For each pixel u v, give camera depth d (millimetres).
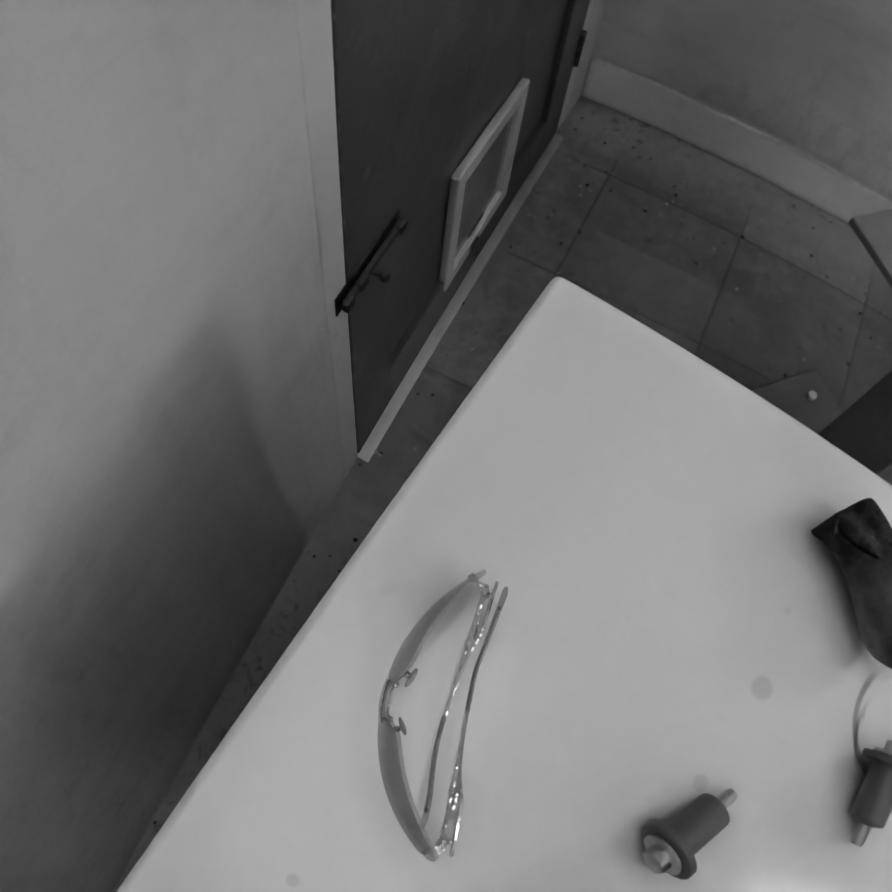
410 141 860
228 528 894
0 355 392
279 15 463
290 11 472
